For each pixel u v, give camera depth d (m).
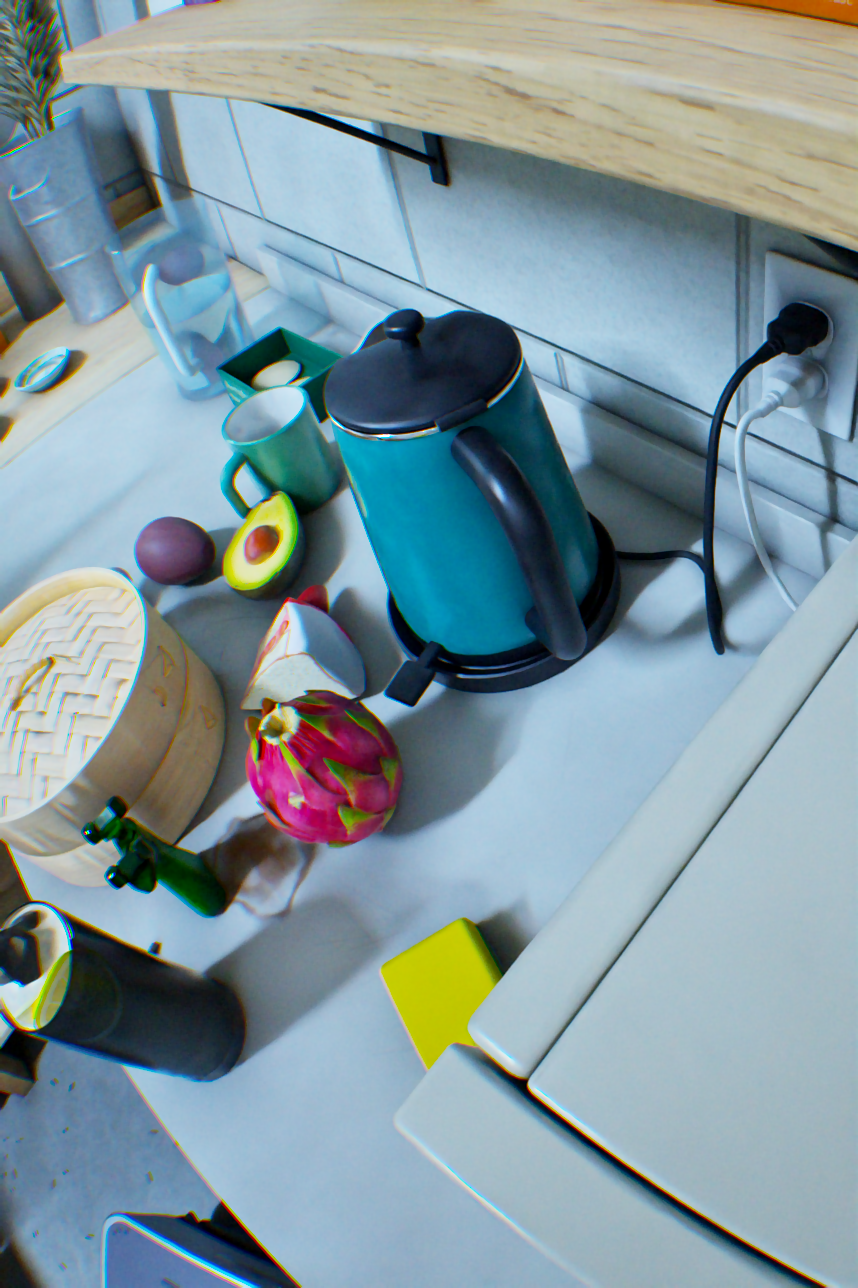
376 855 0.387
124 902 0.322
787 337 0.397
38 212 0.586
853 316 0.406
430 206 0.548
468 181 0.504
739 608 0.550
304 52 0.142
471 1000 0.319
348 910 0.361
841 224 0.108
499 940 0.369
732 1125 0.139
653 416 0.576
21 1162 0.524
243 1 0.246
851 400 0.449
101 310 0.740
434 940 0.335
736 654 0.522
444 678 0.462
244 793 0.393
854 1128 0.141
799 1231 0.124
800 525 0.542
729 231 0.418
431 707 0.461
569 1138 0.134
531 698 0.477
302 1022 0.311
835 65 0.119
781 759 0.204
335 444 0.622
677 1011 0.155
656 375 0.540
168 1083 0.261
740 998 0.159
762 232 0.407
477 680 0.460
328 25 0.154
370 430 0.334
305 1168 0.258
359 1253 0.235
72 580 0.368
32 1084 0.650
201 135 0.700
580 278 0.512
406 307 0.676
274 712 0.326
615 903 0.171
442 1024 0.307
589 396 0.604
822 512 0.545
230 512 0.550
